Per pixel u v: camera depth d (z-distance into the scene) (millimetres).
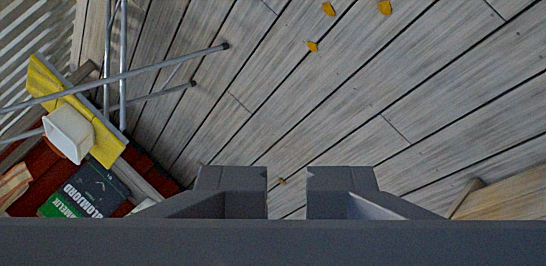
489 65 1598
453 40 1618
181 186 3722
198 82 2687
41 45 2807
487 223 115
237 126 2737
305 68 2119
